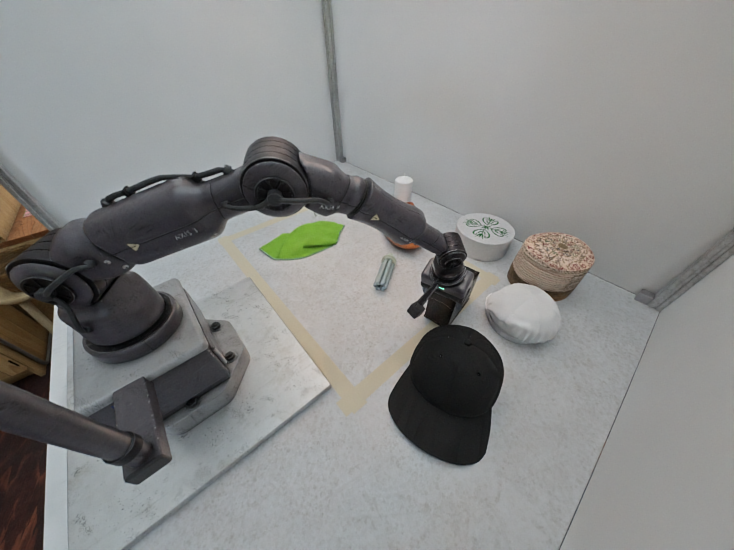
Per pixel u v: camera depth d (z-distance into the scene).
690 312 0.521
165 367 0.377
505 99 0.738
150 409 0.332
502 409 0.504
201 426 0.473
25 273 0.277
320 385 0.526
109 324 0.343
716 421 0.287
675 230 0.599
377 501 0.408
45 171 0.798
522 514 0.394
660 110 0.533
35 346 1.352
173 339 0.407
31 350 1.315
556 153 0.706
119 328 0.354
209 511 0.400
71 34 0.698
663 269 0.648
